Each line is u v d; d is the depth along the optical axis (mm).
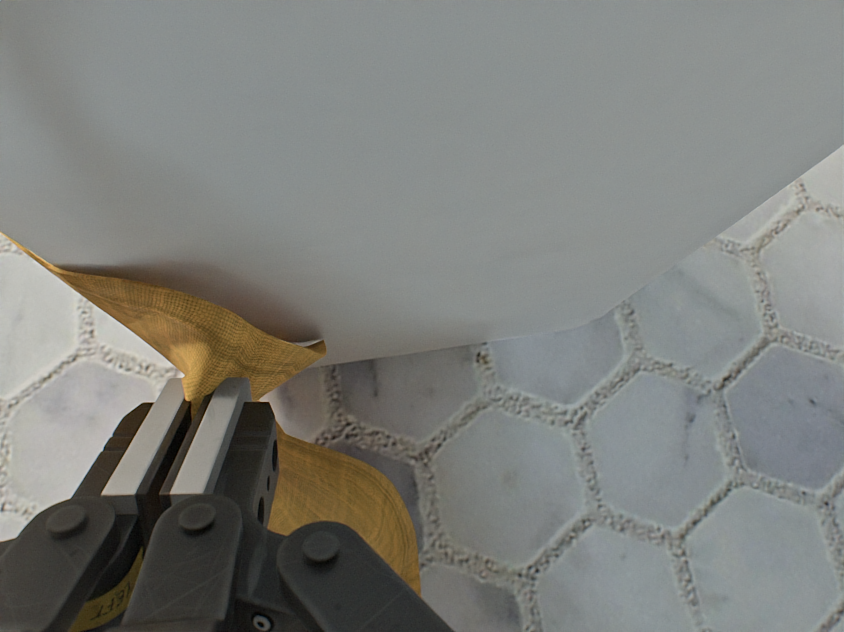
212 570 80
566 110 74
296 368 153
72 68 54
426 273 151
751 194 133
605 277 187
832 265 283
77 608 78
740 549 249
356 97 62
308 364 159
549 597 241
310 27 51
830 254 285
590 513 250
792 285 280
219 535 85
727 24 64
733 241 284
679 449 258
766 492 255
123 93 57
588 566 244
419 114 68
